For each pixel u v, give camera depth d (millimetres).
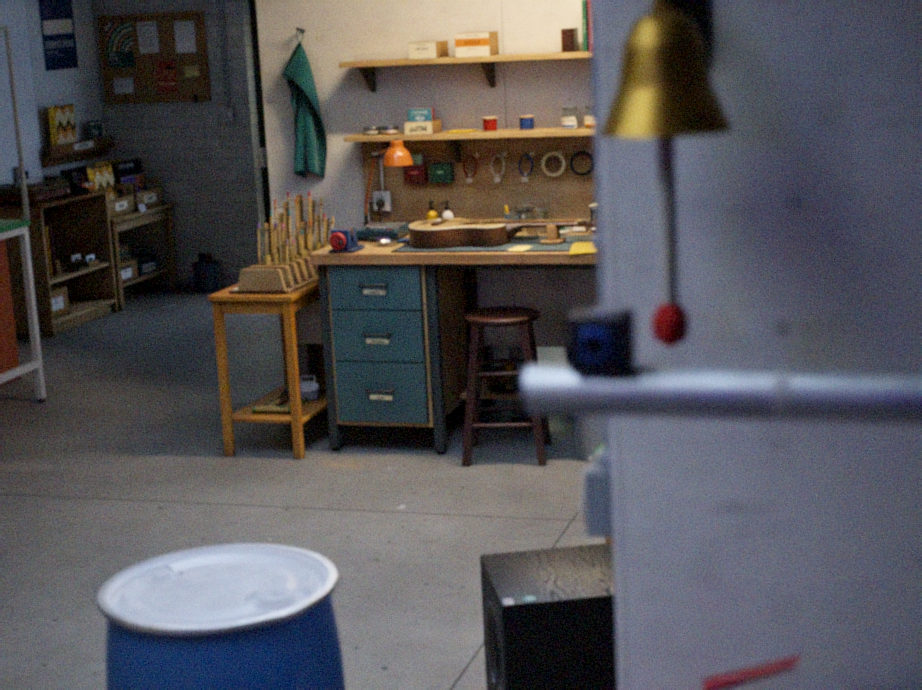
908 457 1863
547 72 6842
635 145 1879
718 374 1465
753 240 1862
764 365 1889
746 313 1883
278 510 6055
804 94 1810
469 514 5889
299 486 6351
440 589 5140
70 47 10772
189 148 11054
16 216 9621
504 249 6440
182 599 3040
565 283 7018
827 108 1806
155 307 10554
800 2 1790
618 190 1896
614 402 1489
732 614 1967
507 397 6825
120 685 2990
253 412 6909
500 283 7105
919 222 1803
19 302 9743
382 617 4927
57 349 9330
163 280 11330
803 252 1848
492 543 5556
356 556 5495
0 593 5312
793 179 1834
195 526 5913
